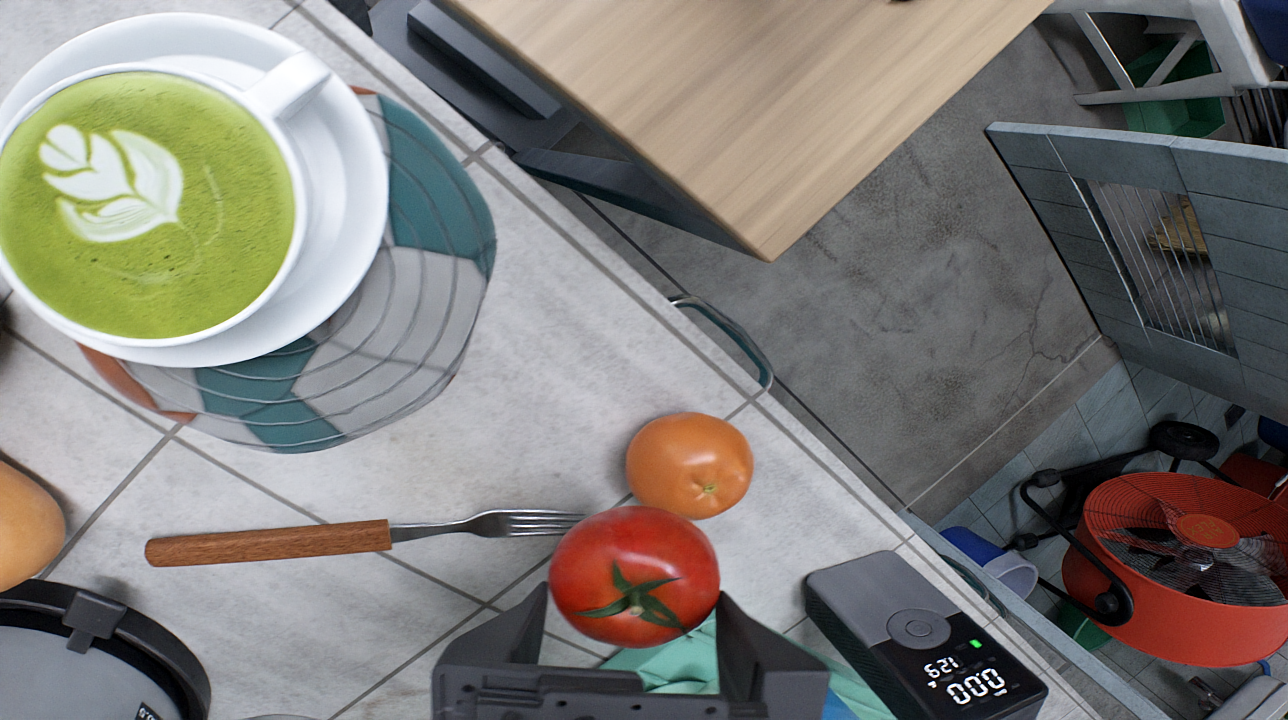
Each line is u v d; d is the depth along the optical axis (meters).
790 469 0.409
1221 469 2.169
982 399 1.574
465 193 0.285
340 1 0.491
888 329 1.395
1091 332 1.605
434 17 0.704
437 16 0.704
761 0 0.271
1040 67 1.235
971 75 0.315
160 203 0.195
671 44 0.269
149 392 0.278
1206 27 0.876
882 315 1.375
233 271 0.212
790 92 0.293
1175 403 1.881
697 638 0.434
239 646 0.351
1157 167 0.951
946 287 1.396
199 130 0.190
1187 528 1.482
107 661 0.288
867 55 0.295
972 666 0.355
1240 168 0.802
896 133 0.317
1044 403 1.658
